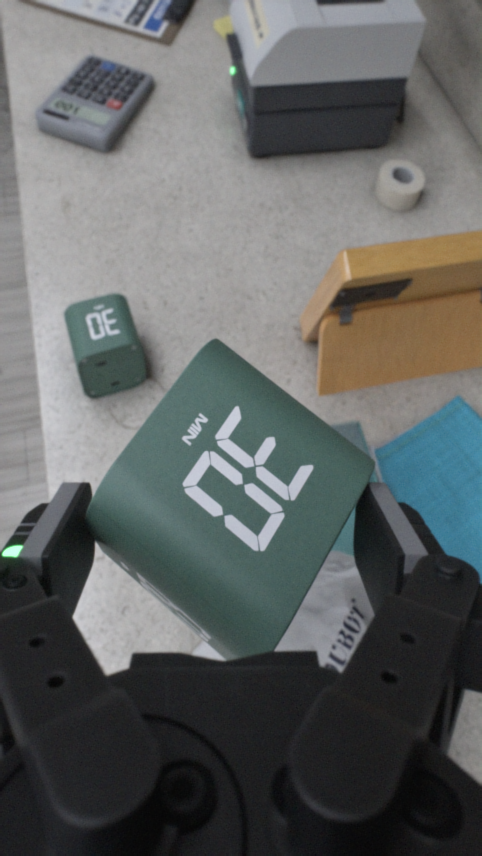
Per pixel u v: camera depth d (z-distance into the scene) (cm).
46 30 80.4
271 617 13.0
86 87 72.1
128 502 13.6
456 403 54.7
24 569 11.0
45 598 10.2
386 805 5.9
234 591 13.1
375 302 51.0
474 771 41.2
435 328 54.4
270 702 8.2
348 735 6.6
